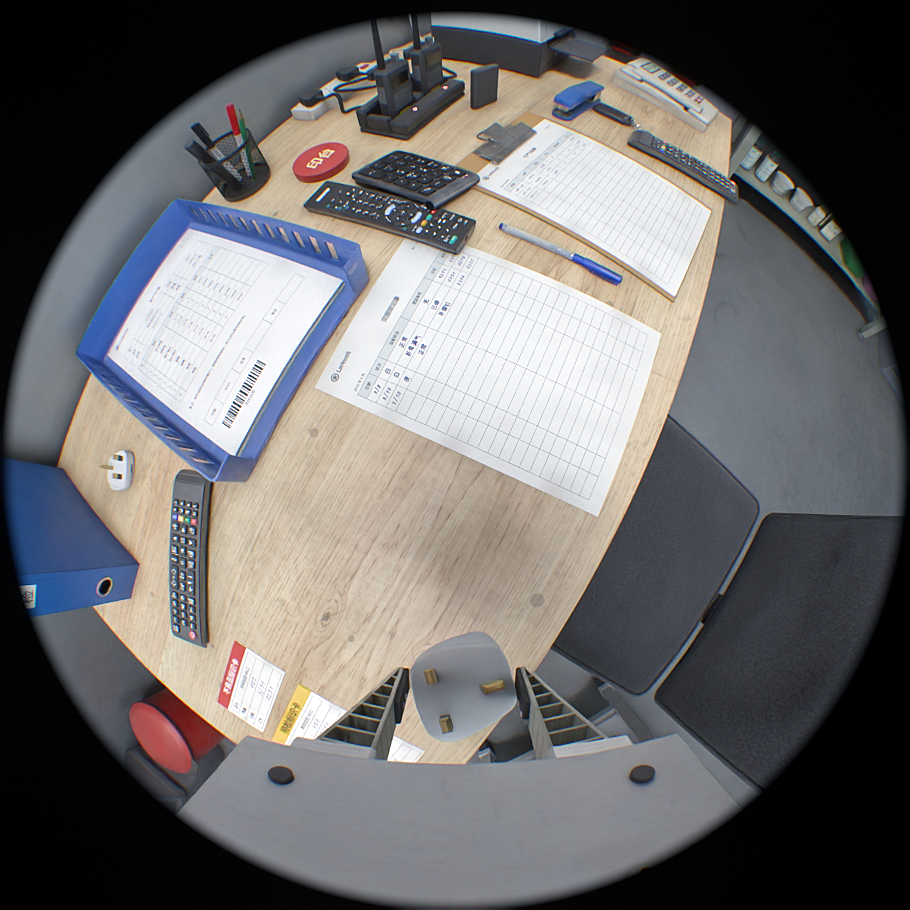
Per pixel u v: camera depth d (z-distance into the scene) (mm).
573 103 395
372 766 75
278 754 73
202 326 389
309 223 417
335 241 348
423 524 374
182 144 322
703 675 515
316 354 387
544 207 409
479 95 410
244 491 381
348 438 384
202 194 432
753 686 399
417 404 386
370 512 376
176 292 398
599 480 375
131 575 360
